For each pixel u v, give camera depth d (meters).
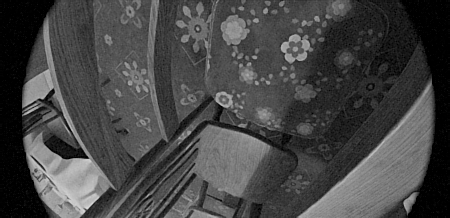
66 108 0.181
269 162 0.637
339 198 0.219
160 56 0.294
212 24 0.431
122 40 1.110
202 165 0.788
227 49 0.453
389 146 0.156
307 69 0.416
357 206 0.217
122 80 1.326
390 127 0.151
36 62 0.999
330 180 0.224
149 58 0.281
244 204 1.190
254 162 0.663
